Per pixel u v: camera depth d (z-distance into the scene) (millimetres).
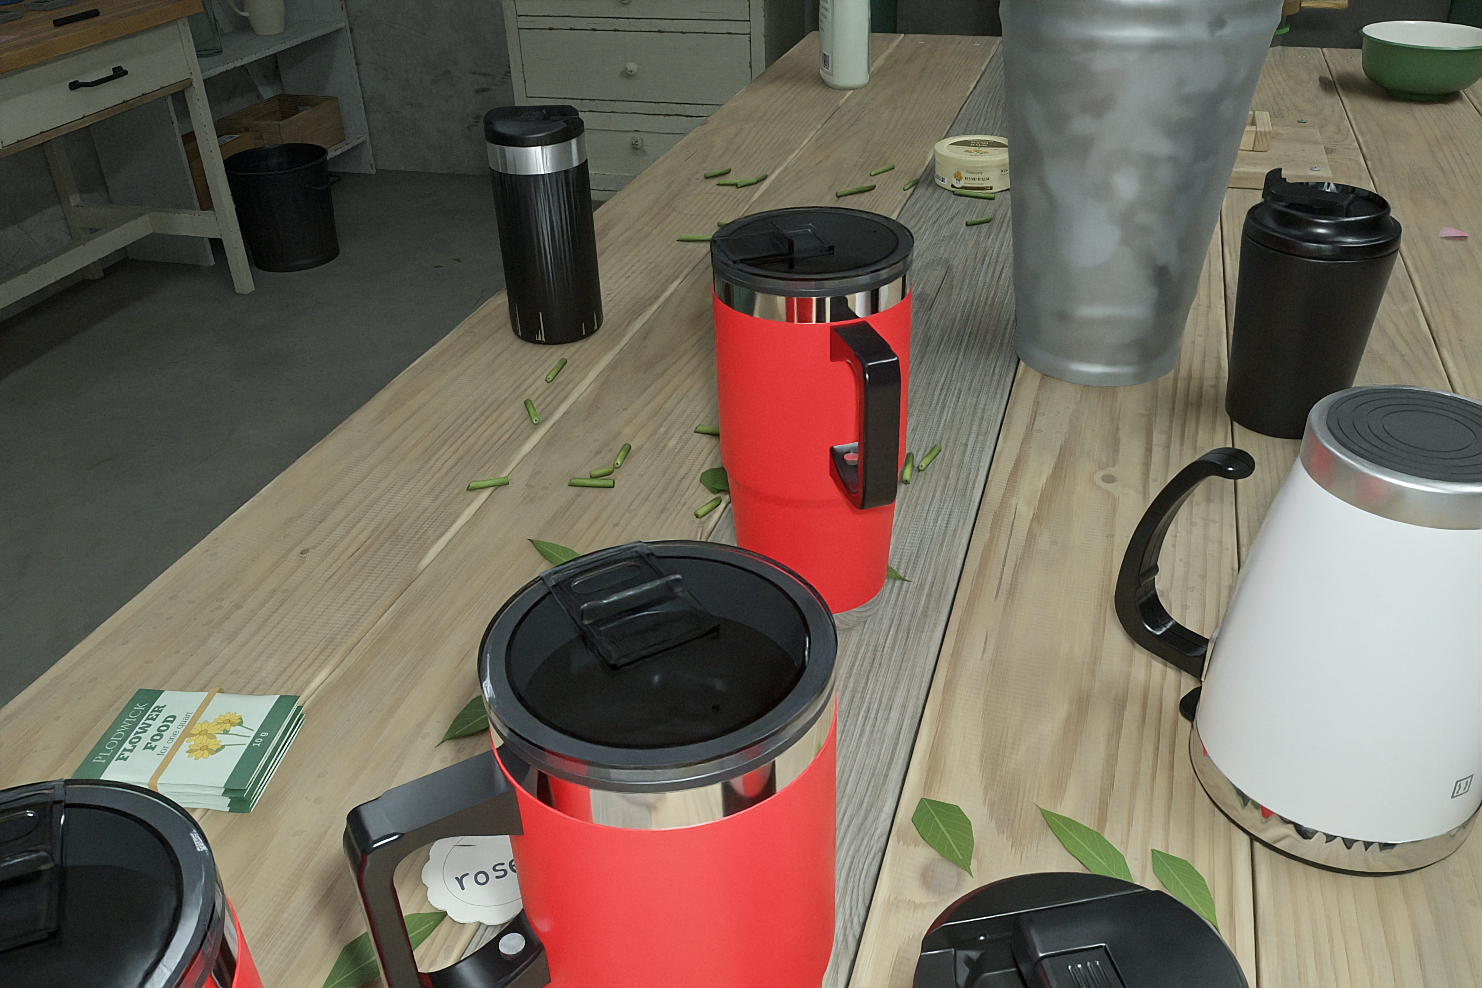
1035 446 776
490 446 800
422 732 571
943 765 542
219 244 3817
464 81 4159
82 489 2565
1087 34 709
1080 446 774
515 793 301
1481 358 860
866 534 593
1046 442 780
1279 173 743
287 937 475
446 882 490
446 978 334
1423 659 426
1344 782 455
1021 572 662
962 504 722
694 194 1221
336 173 4408
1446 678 429
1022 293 848
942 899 480
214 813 532
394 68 4211
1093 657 600
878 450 513
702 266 1056
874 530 596
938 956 274
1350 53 1639
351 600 661
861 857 499
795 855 310
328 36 4157
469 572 680
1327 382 747
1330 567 434
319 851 512
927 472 754
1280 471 741
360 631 639
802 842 311
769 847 301
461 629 637
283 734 560
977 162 1174
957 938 274
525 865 318
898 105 1481
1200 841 500
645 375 881
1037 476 745
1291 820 474
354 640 633
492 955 338
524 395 861
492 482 753
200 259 3655
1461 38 1455
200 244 3626
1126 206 763
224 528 727
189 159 3592
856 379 540
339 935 475
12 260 3363
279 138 3942
